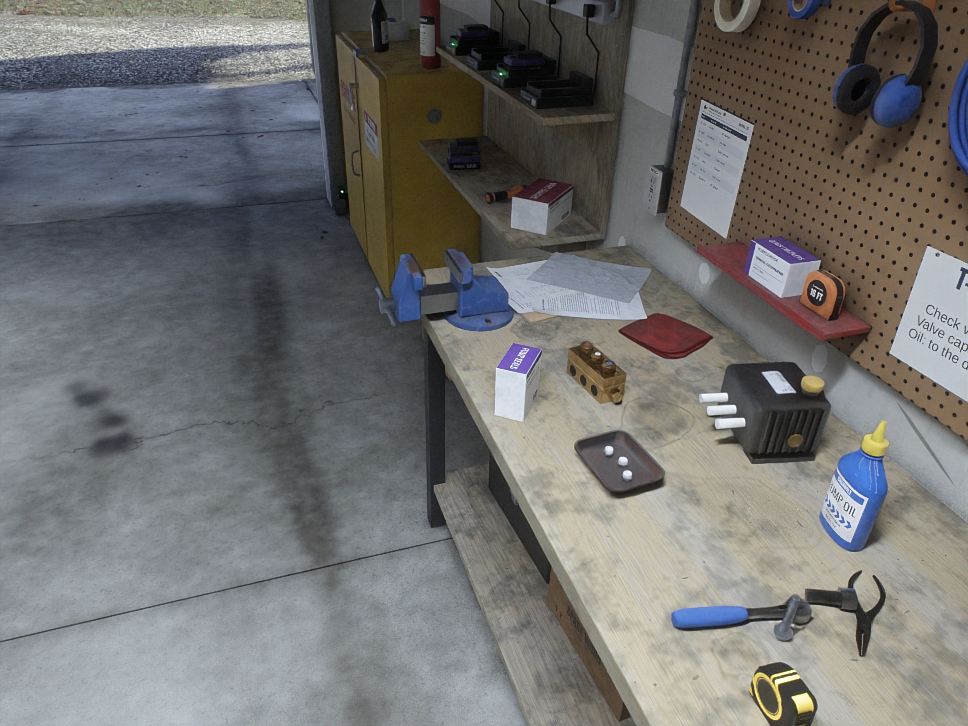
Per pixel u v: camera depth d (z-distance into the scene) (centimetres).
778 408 129.7
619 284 194.3
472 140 288.0
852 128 131.0
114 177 520.0
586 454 134.1
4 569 225.4
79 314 356.7
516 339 170.1
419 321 359.0
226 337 342.1
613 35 204.4
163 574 224.8
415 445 279.1
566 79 220.8
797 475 132.4
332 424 288.8
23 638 205.3
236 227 451.0
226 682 195.1
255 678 196.3
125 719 186.2
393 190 326.9
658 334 172.4
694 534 119.6
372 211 362.6
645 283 196.1
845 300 138.5
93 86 741.2
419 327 354.1
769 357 165.2
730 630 104.2
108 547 233.4
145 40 957.4
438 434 223.2
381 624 211.3
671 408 148.7
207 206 478.8
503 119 294.6
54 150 566.6
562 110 210.7
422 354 333.7
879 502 111.6
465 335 171.1
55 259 406.9
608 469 130.8
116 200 483.3
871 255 131.2
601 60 212.8
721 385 156.1
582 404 149.1
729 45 158.7
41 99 691.9
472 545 212.5
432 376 211.2
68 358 324.1
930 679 98.7
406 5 418.4
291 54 909.4
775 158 150.5
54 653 201.5
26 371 314.9
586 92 213.6
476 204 247.3
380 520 245.7
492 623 190.2
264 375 316.5
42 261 404.4
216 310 363.4
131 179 517.5
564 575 113.6
